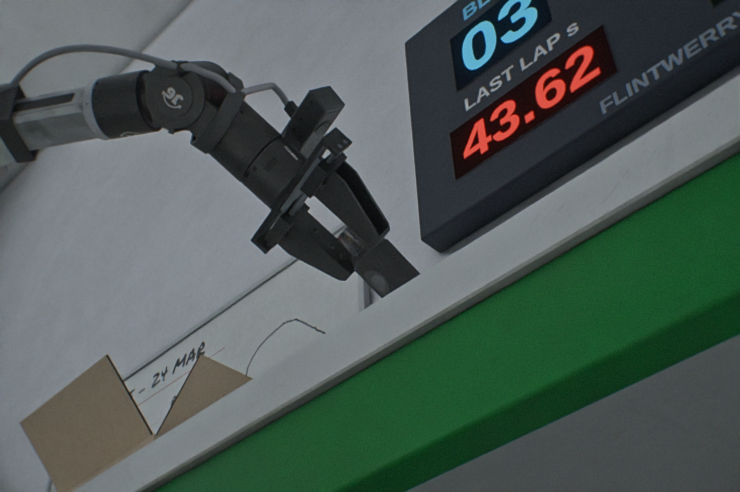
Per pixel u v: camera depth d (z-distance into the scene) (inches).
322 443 21.40
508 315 19.02
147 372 94.35
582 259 18.28
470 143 69.78
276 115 102.28
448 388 19.28
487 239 20.24
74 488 40.02
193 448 24.82
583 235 18.45
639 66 60.53
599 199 18.39
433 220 68.64
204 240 100.47
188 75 32.42
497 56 72.61
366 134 86.40
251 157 32.62
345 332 22.37
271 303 83.36
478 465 25.34
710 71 57.72
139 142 130.12
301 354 23.27
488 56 73.51
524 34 71.40
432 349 20.20
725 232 16.17
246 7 124.86
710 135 17.12
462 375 19.16
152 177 120.25
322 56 100.95
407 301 21.22
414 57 81.79
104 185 132.16
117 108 33.43
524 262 19.09
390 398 20.43
